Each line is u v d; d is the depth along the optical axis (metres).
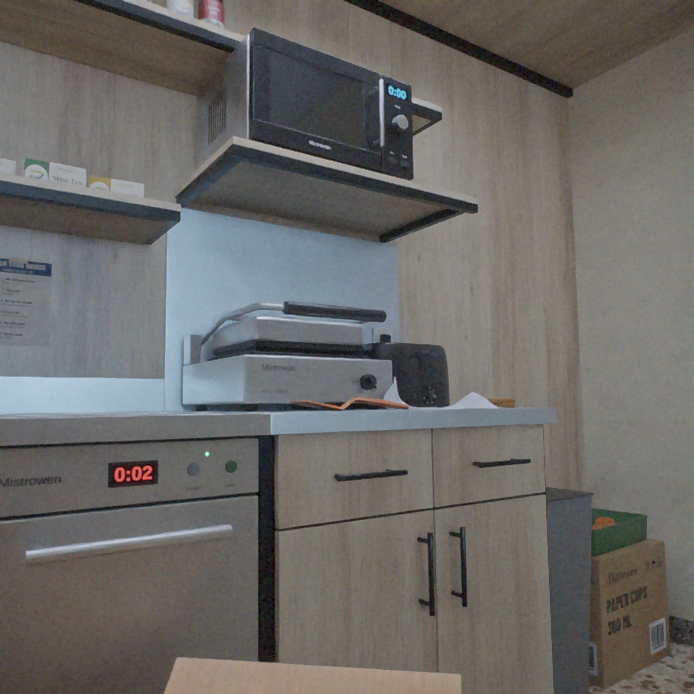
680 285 2.332
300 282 1.890
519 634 1.436
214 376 1.436
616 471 2.521
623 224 2.541
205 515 1.033
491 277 2.406
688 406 2.288
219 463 1.061
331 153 1.513
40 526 0.892
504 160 2.511
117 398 1.553
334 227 1.999
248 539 1.073
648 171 2.459
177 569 0.999
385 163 1.610
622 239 2.542
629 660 2.002
